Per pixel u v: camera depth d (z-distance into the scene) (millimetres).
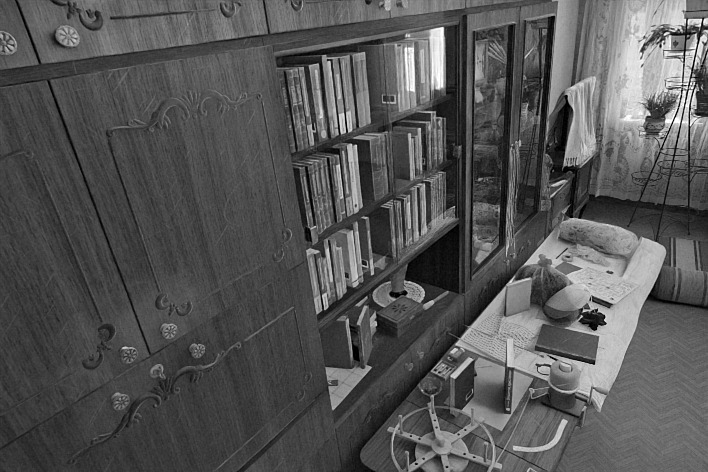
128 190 812
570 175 3423
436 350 1978
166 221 880
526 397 1676
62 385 794
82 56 718
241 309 1073
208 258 972
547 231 3134
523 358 1856
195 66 860
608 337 1912
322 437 1444
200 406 1039
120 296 841
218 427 1094
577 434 2091
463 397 1634
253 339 1123
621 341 1905
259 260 1085
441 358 1905
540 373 1767
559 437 1510
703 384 2274
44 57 680
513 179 2264
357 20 1180
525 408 1632
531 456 1461
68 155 727
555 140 3742
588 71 3899
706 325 2654
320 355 1346
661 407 2177
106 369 849
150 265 872
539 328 2012
